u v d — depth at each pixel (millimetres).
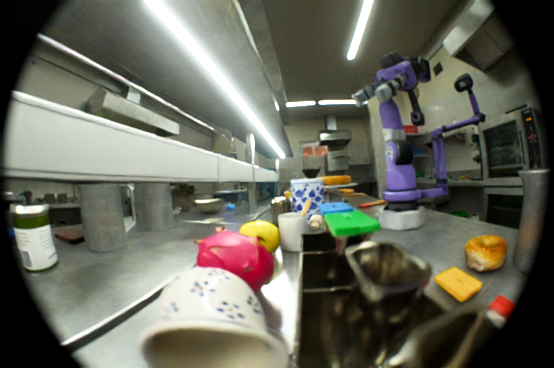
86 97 1393
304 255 201
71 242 191
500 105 535
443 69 1381
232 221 682
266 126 759
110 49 149
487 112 786
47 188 763
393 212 386
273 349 61
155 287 176
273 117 653
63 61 652
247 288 113
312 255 200
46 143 52
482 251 89
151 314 116
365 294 60
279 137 970
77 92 1175
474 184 826
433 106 1897
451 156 1650
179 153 305
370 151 5178
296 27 1836
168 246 358
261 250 191
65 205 834
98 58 1273
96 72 1454
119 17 99
